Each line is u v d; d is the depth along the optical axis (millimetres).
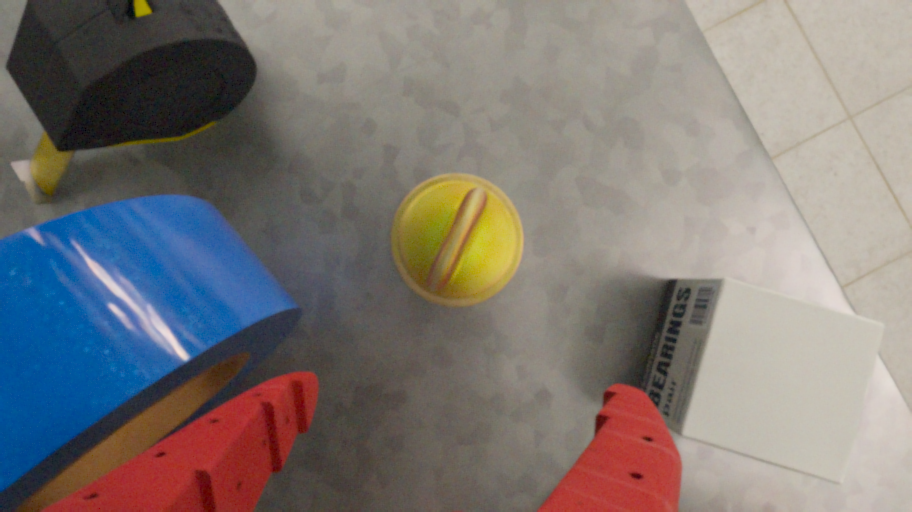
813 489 243
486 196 207
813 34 782
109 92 189
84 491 70
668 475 72
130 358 128
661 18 251
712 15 782
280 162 248
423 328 245
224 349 155
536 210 247
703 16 782
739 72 779
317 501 242
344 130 248
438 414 244
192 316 142
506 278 208
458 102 249
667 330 231
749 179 248
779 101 778
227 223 188
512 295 246
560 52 250
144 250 144
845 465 194
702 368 195
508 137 249
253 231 246
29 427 117
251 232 246
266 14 250
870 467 244
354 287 246
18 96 248
